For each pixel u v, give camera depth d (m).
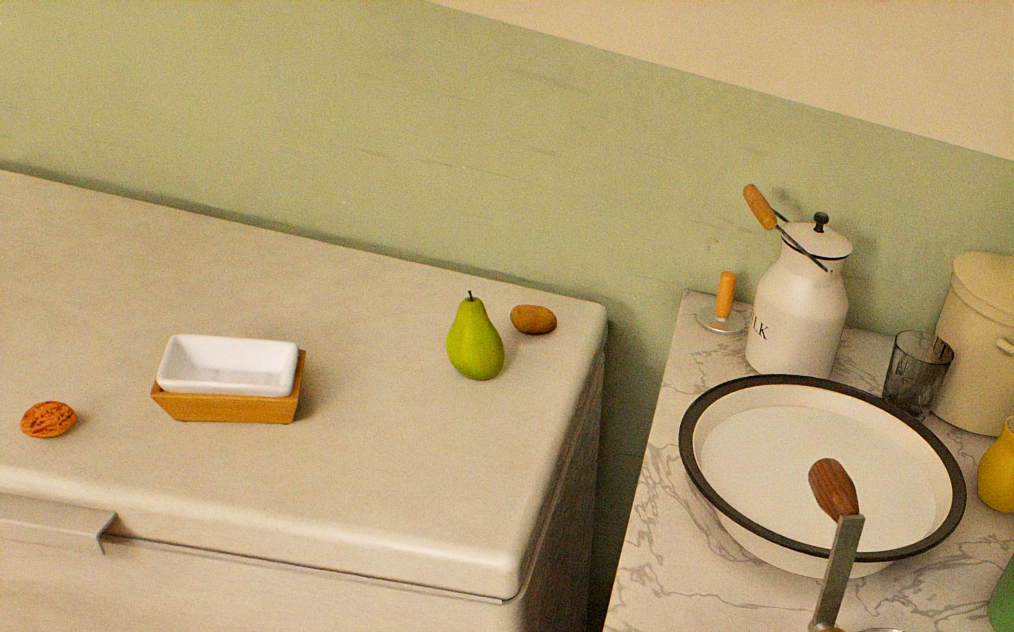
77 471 0.807
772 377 1.045
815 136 1.162
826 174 1.195
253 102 1.133
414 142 1.167
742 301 1.321
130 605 0.907
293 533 0.834
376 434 0.938
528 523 0.908
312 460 0.889
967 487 1.119
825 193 1.212
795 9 1.064
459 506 0.894
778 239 1.256
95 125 1.152
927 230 1.248
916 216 1.234
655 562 0.892
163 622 0.924
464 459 0.944
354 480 0.884
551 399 1.053
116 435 0.849
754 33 1.081
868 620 0.908
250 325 1.013
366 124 1.151
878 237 1.255
